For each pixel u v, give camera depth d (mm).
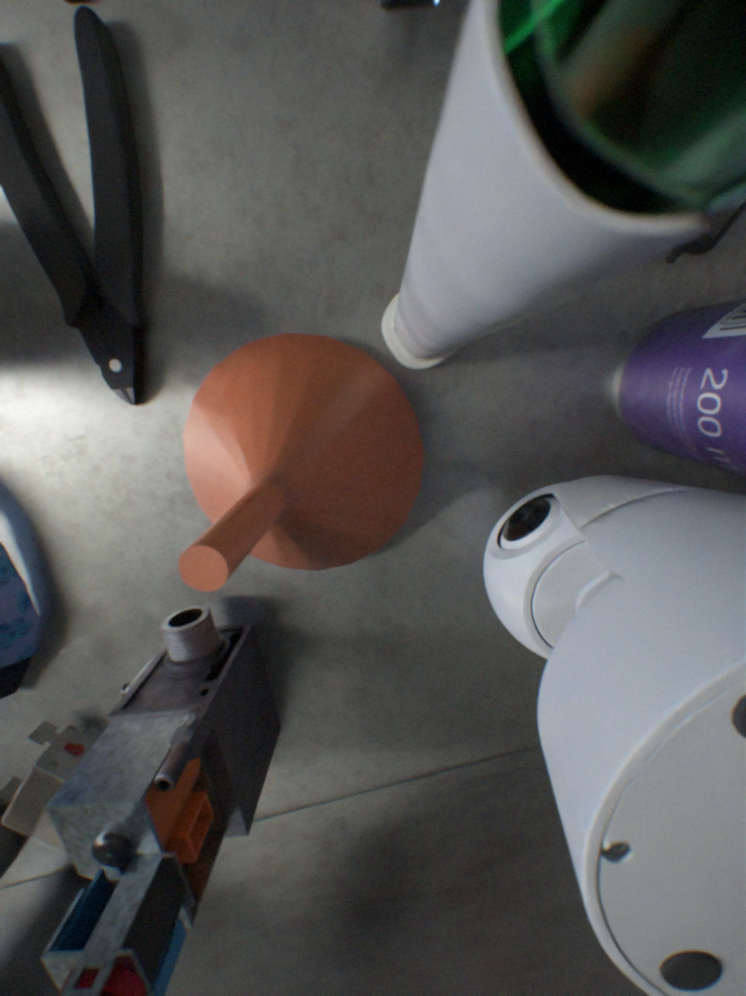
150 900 123
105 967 106
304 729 224
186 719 147
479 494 180
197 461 161
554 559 130
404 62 138
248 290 161
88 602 207
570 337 160
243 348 158
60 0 138
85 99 138
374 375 156
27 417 181
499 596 144
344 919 182
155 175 151
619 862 61
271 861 219
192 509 189
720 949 65
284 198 151
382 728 221
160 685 172
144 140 148
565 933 150
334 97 142
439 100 140
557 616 135
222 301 163
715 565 65
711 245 136
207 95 143
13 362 174
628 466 173
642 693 58
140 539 195
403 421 159
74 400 177
